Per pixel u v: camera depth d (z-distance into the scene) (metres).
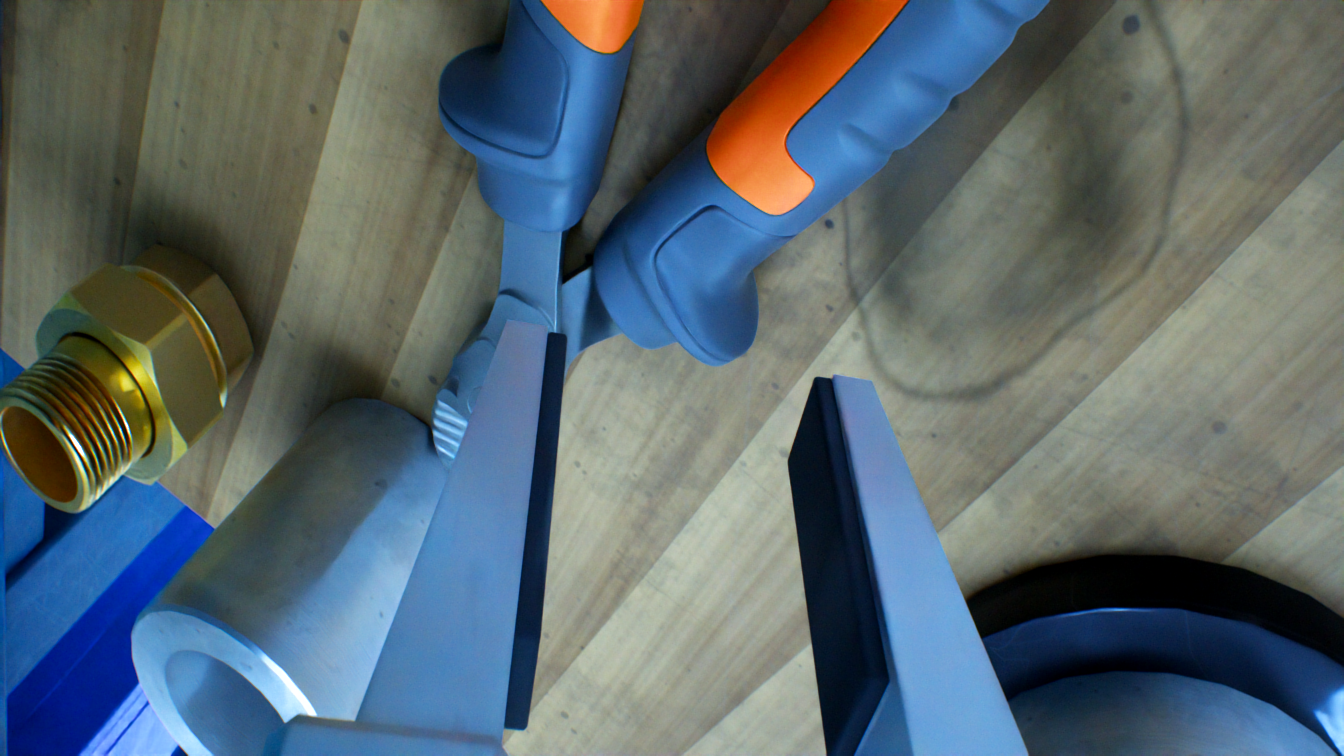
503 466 0.081
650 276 0.151
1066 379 0.160
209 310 0.217
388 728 0.062
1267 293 0.142
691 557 0.210
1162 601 0.160
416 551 0.204
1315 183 0.133
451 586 0.072
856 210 0.160
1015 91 0.143
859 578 0.081
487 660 0.068
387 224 0.197
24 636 0.566
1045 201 0.148
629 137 0.169
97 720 0.720
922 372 0.169
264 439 0.244
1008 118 0.145
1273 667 0.157
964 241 0.156
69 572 0.582
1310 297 0.140
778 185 0.136
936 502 0.181
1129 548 0.170
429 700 0.065
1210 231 0.141
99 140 0.216
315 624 0.182
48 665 0.723
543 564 0.076
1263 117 0.132
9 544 0.507
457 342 0.205
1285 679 0.157
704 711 0.231
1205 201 0.140
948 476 0.177
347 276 0.208
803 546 0.095
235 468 0.254
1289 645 0.154
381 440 0.212
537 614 0.073
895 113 0.125
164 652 0.186
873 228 0.160
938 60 0.119
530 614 0.073
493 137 0.150
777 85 0.132
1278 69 0.129
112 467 0.199
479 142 0.152
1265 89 0.130
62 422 0.188
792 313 0.173
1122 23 0.133
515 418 0.085
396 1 0.173
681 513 0.205
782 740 0.226
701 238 0.146
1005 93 0.143
